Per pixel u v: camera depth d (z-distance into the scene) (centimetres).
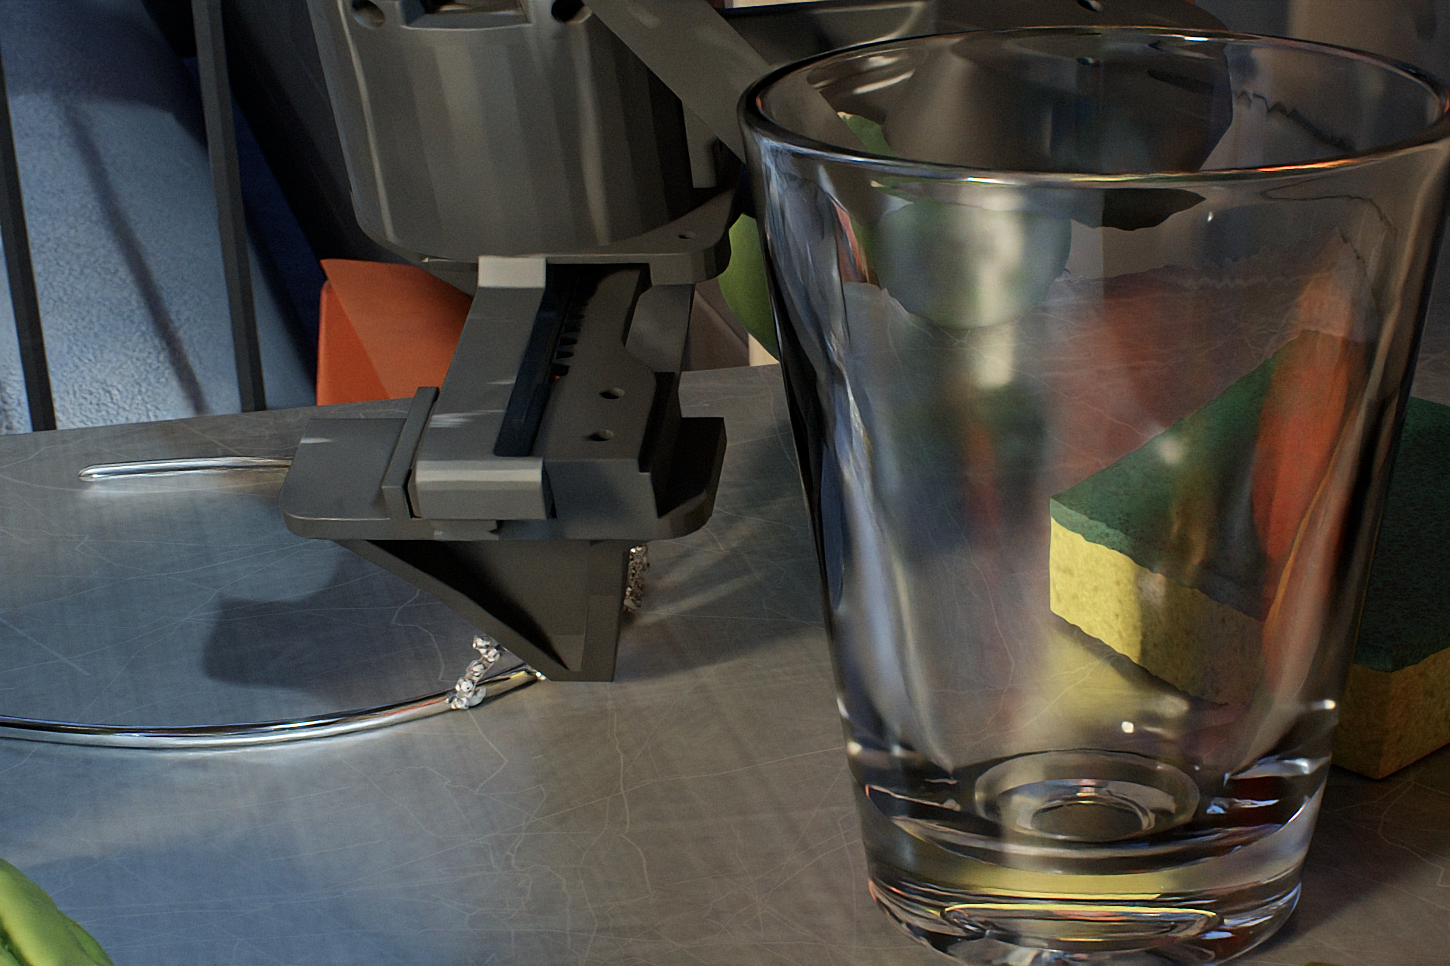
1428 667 48.6
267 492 62.7
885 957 44.0
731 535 59.8
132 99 310.7
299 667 54.3
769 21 46.5
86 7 351.5
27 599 57.5
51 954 38.4
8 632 56.0
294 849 47.6
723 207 47.9
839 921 45.1
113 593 57.7
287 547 59.8
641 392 45.4
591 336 46.8
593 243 47.1
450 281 50.5
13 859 47.5
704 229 47.3
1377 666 47.9
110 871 47.0
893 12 46.2
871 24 46.4
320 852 47.5
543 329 47.5
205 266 254.9
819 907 45.5
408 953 44.4
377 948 44.6
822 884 46.2
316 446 47.0
